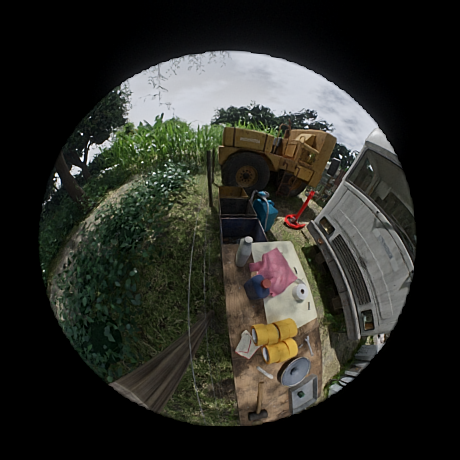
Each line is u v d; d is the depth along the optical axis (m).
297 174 1.826
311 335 0.303
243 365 0.243
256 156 1.722
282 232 2.001
